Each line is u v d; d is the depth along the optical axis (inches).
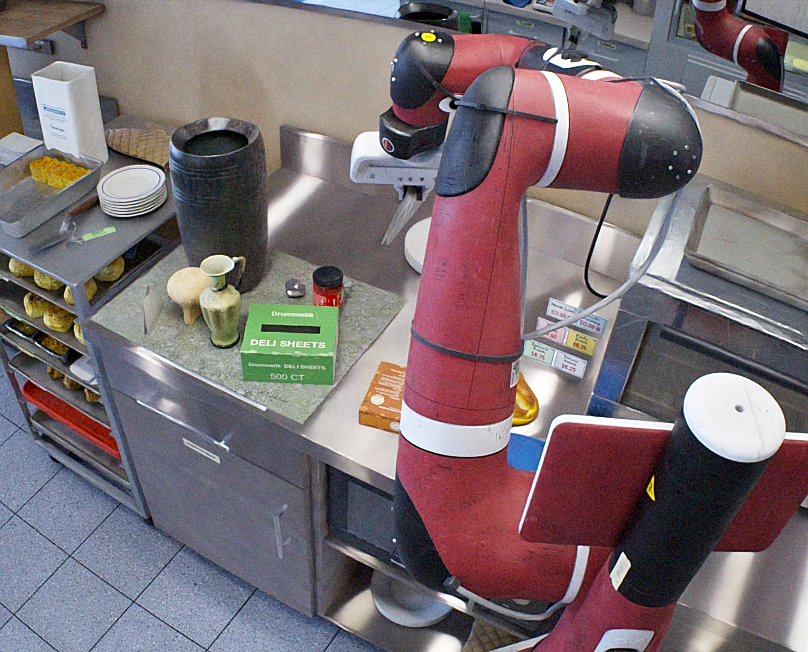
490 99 23.27
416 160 44.00
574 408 52.51
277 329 56.63
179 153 53.26
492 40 37.54
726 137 51.32
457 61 37.16
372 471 48.90
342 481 56.75
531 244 66.74
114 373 63.79
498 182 23.42
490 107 23.03
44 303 71.22
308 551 63.90
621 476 22.18
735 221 44.87
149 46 78.50
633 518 22.87
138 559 83.31
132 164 74.46
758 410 18.71
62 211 68.14
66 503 88.93
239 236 57.33
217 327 55.44
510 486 27.73
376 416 50.52
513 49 37.06
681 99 24.60
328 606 72.63
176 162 53.77
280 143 75.89
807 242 43.36
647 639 25.00
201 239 57.23
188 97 80.09
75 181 67.53
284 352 52.69
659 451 21.25
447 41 37.09
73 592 79.47
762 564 41.73
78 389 78.40
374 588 72.79
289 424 51.71
